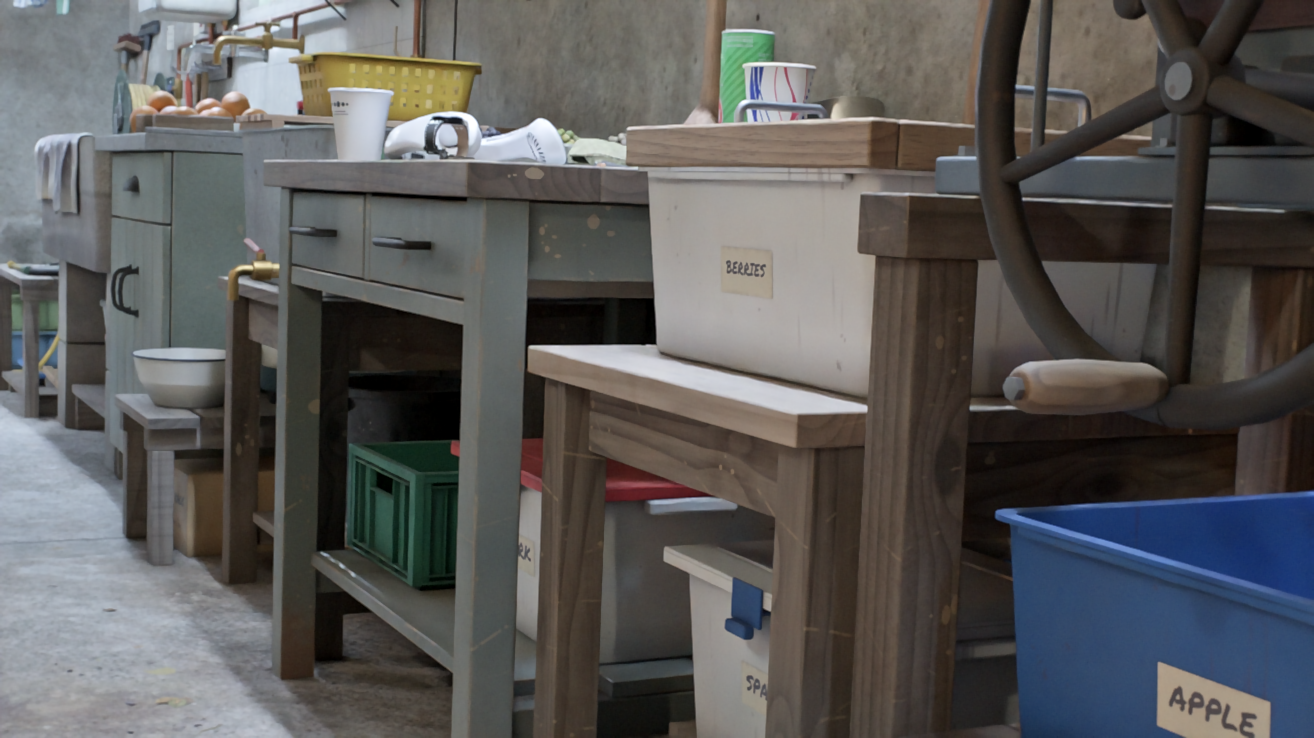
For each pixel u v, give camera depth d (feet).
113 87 23.925
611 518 6.766
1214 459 5.352
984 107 3.826
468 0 12.094
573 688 6.247
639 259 6.497
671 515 6.886
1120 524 4.482
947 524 4.495
